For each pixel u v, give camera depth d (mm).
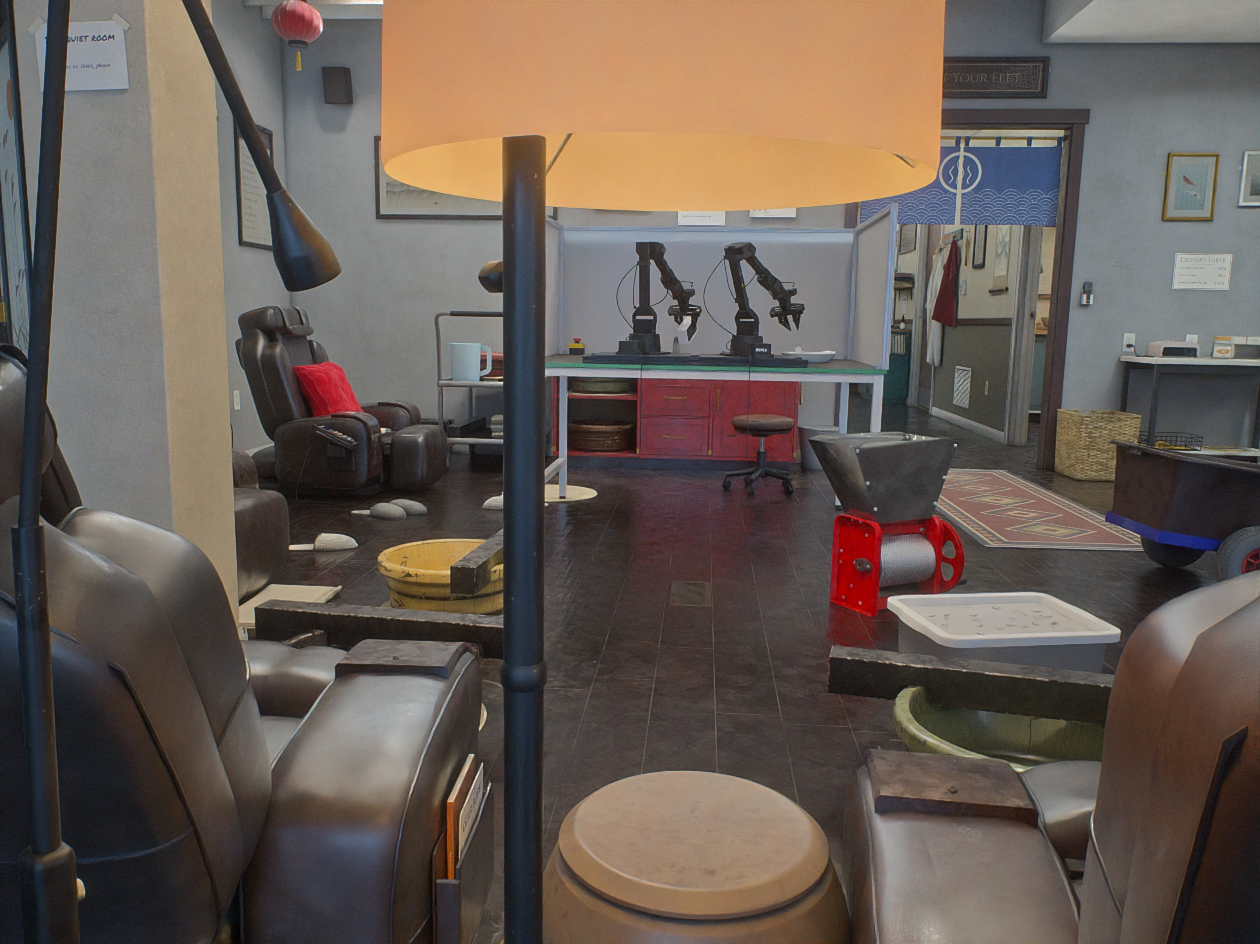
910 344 11542
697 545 4102
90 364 2264
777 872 935
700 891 902
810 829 1014
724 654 2761
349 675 1367
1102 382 6377
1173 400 6361
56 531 770
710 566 3753
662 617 3096
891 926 851
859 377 3876
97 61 2155
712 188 710
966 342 9086
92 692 738
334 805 1113
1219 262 6208
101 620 752
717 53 415
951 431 8721
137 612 779
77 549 773
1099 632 2251
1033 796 1292
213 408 2476
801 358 4171
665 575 3609
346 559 3764
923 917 855
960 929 842
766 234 4832
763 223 6383
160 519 2309
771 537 4280
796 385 6037
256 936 1115
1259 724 472
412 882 1140
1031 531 4483
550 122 426
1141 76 6080
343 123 6486
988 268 8447
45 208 480
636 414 6611
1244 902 493
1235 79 6043
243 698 977
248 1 5888
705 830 1014
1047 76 6102
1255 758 473
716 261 4873
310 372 5084
